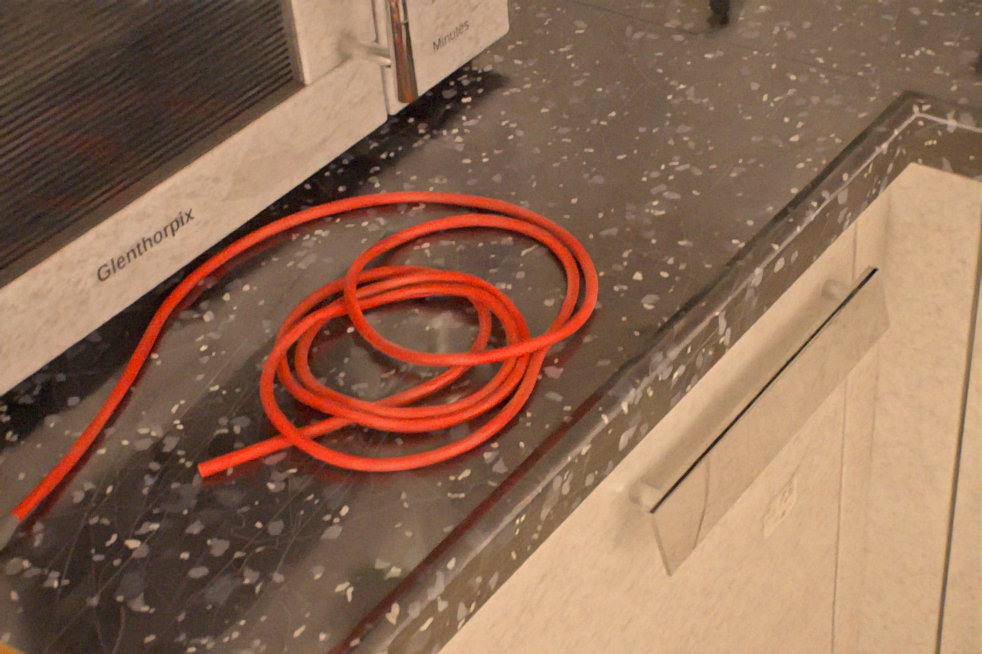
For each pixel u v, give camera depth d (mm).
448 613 699
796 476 1026
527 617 802
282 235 885
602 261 847
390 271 845
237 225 865
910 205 998
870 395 1085
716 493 862
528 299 827
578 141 934
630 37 1019
